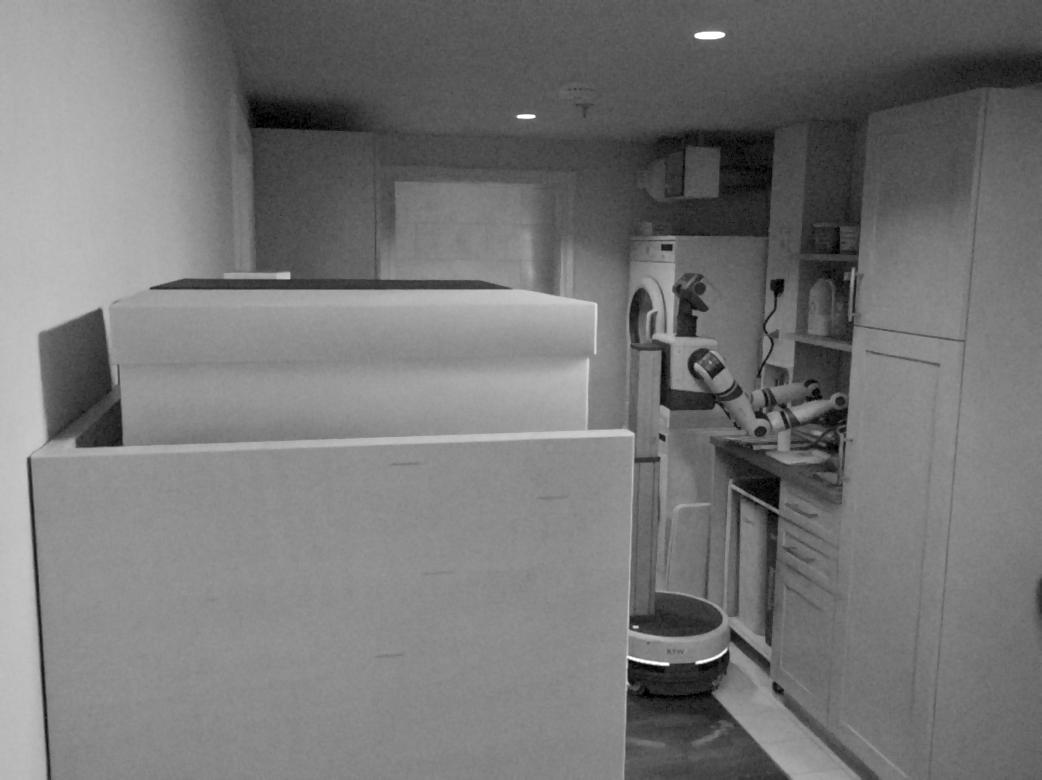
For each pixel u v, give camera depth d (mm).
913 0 2022
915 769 2775
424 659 601
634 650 3585
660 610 3823
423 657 601
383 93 3345
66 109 646
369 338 606
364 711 597
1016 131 2487
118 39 852
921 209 2698
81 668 553
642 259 4672
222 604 566
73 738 559
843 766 3173
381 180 4555
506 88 3204
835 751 3266
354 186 3600
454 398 631
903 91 3190
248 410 597
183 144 1345
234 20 2272
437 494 586
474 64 2784
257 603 571
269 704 582
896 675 2864
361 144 3583
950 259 2573
